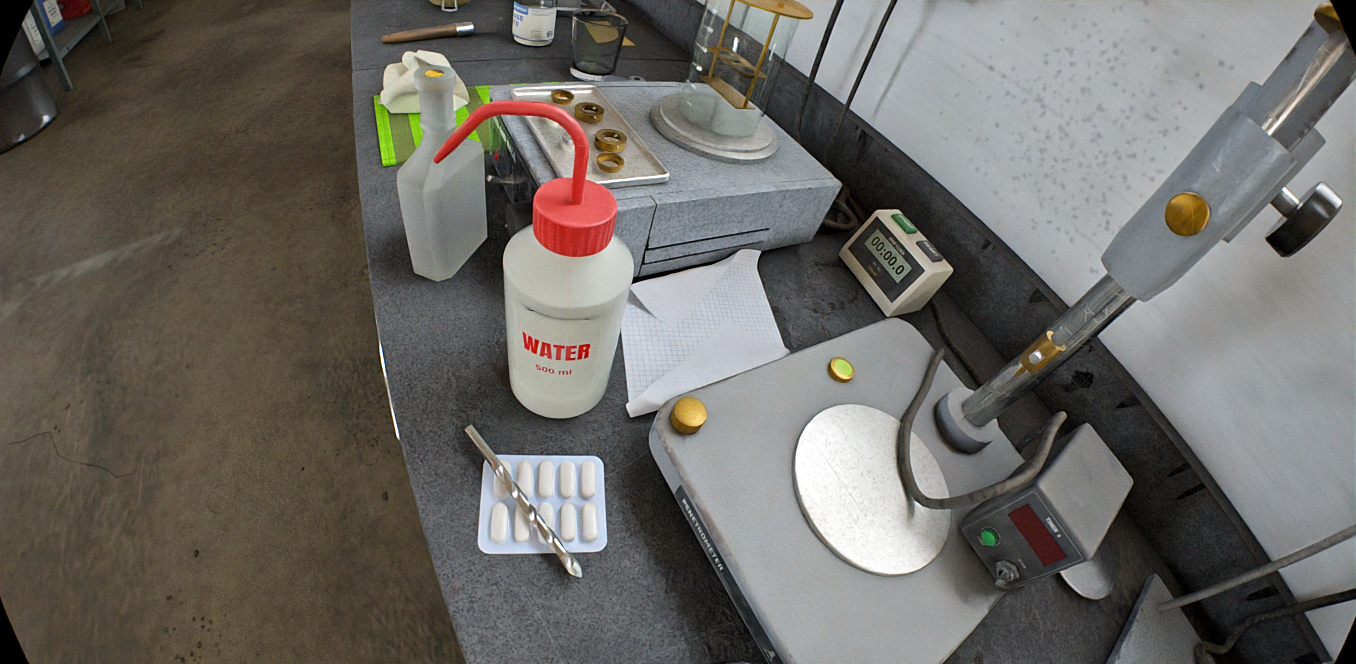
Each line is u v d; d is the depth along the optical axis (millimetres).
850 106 642
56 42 1515
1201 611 340
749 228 448
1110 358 418
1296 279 263
